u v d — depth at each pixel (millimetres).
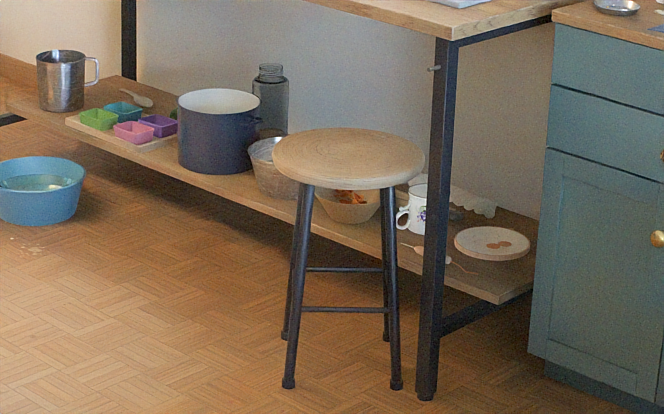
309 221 3040
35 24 4834
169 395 3088
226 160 3735
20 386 3092
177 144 3805
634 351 3000
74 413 3002
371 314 3469
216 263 3695
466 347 3334
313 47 4033
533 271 3288
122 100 4254
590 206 2992
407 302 3534
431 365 3078
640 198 2898
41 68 4107
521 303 3549
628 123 2877
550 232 3064
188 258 3715
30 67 4885
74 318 3390
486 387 3169
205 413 3028
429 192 2961
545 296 3110
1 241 3764
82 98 4170
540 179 3634
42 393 3070
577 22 2894
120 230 3857
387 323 3330
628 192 2914
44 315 3397
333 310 3097
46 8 4776
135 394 3086
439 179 2937
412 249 3374
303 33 4045
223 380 3157
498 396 3135
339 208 3455
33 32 4851
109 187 4124
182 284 3578
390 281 3081
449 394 3137
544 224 3069
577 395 3147
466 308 3156
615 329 3020
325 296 3548
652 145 2852
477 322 3450
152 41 4465
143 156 3850
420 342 3071
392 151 3098
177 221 3925
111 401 3054
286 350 3122
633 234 2938
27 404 3025
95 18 4620
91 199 4040
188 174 3745
